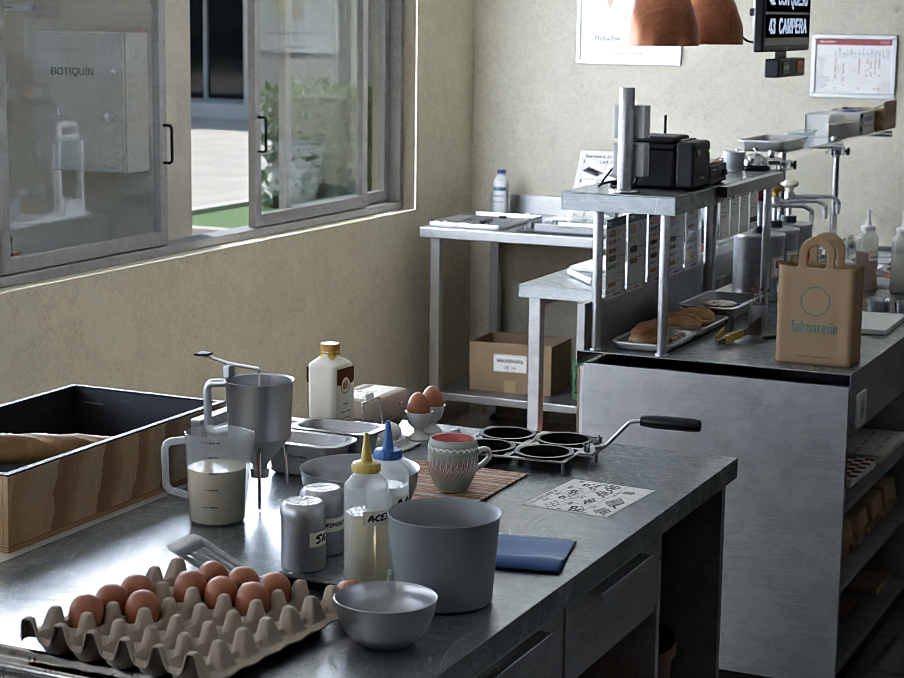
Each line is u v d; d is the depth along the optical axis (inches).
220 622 100.11
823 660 180.65
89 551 115.33
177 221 251.57
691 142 185.72
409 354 301.93
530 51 310.32
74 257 222.49
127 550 115.63
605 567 116.36
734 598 183.57
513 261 317.34
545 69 309.68
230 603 100.51
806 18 227.90
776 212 225.73
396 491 111.57
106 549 115.80
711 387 181.30
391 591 101.39
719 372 218.36
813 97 291.55
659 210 180.83
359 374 286.53
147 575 105.20
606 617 119.91
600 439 143.86
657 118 302.78
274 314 261.48
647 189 187.65
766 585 181.96
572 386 292.92
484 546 103.92
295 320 267.04
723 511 142.56
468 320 322.00
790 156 294.49
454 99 309.42
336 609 98.24
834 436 176.86
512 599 106.85
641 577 125.75
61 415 142.02
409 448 143.03
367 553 108.60
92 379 223.47
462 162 314.36
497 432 146.46
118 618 96.39
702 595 143.97
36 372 213.49
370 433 137.00
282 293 263.03
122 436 126.79
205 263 244.11
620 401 185.53
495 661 103.52
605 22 303.83
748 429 180.35
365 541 108.47
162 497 128.31
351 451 137.58
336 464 125.56
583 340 186.23
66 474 121.53
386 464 111.63
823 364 179.62
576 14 305.95
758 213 219.95
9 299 207.97
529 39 310.08
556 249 313.68
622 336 189.71
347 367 143.22
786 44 220.63
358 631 97.02
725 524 182.81
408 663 96.14
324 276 273.79
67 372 218.84
